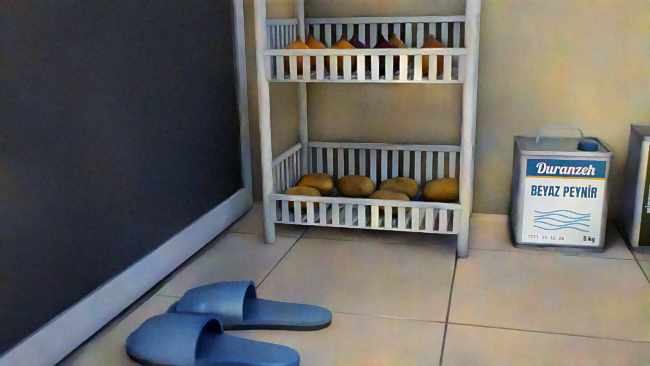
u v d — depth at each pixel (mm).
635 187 1222
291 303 1002
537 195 1236
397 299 1052
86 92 943
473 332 938
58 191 854
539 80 1395
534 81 1398
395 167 1502
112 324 977
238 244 1323
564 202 1228
